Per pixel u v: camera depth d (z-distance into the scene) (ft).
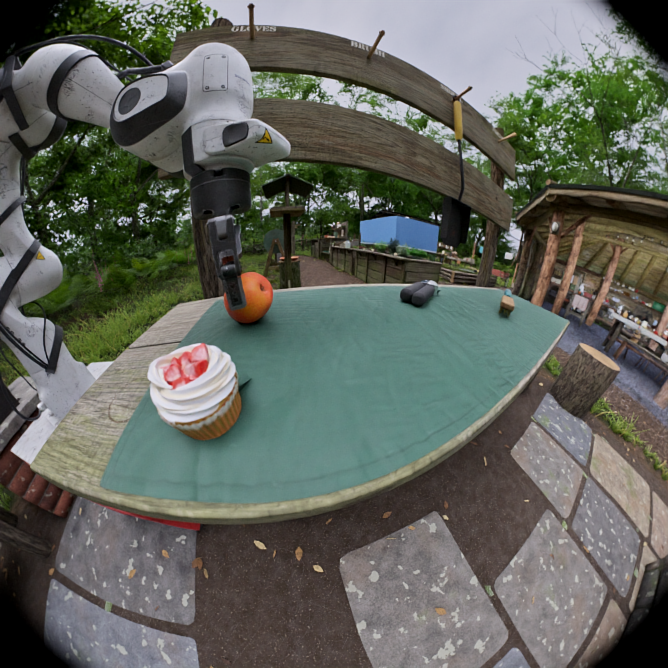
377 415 0.384
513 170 1.198
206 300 1.160
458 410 0.370
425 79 0.560
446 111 0.765
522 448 1.497
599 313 6.840
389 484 0.244
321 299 1.108
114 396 0.305
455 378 0.477
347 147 0.902
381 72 0.530
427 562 0.698
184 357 0.296
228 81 0.188
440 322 0.853
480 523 0.880
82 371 0.563
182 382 0.258
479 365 0.523
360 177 42.844
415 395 0.432
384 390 0.456
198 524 0.879
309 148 0.854
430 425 0.344
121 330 4.165
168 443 0.250
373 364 0.557
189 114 0.218
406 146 0.956
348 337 0.705
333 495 0.226
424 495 1.386
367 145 0.915
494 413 0.342
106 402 0.274
